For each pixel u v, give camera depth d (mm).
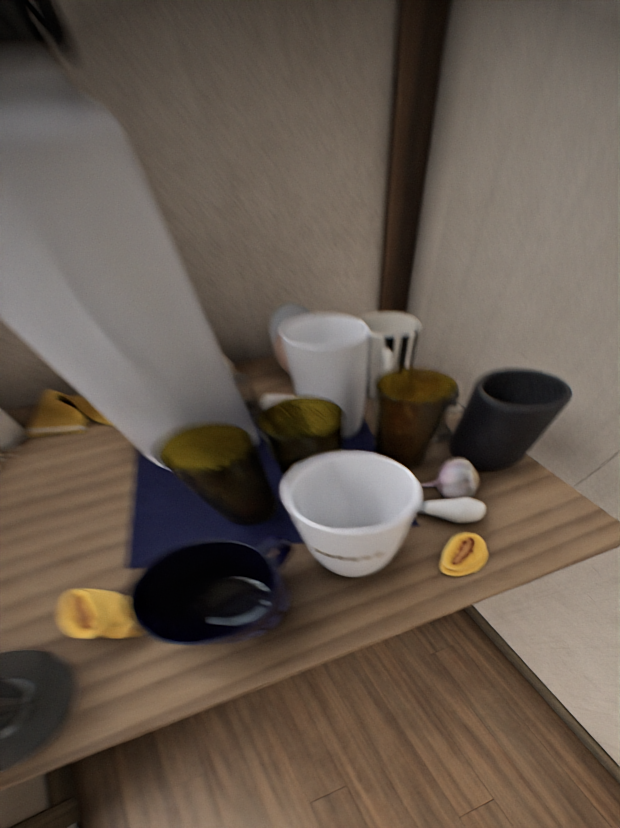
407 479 182
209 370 250
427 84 288
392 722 789
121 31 222
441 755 752
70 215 148
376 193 350
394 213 366
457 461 272
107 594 238
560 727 779
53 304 175
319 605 262
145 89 245
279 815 698
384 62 273
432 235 378
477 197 315
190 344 225
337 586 270
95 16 214
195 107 260
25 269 159
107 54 227
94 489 332
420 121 307
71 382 235
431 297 429
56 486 335
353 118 296
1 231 145
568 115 234
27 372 385
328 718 796
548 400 281
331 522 266
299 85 268
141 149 269
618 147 223
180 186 295
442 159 323
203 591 252
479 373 430
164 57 236
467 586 269
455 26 260
